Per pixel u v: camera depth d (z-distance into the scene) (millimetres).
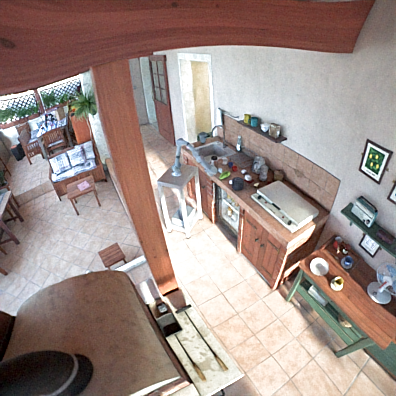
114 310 995
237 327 2187
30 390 540
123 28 628
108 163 4978
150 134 5979
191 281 2684
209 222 3417
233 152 3115
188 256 2973
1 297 2710
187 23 719
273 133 2310
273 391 1596
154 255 1361
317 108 1791
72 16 543
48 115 5231
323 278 1766
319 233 2272
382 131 1295
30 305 963
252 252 2661
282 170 2567
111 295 1067
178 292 1648
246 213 2470
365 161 1527
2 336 912
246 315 2289
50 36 543
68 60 602
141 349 855
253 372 1758
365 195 1642
